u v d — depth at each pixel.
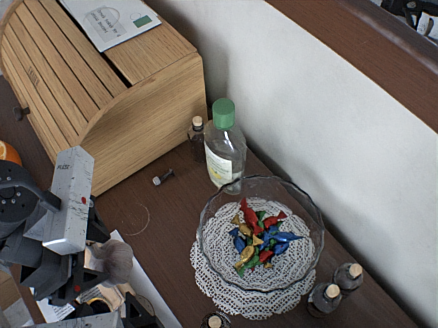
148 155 0.670
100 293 0.573
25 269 0.387
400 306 0.588
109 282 0.428
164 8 0.727
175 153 0.704
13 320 1.218
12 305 1.256
